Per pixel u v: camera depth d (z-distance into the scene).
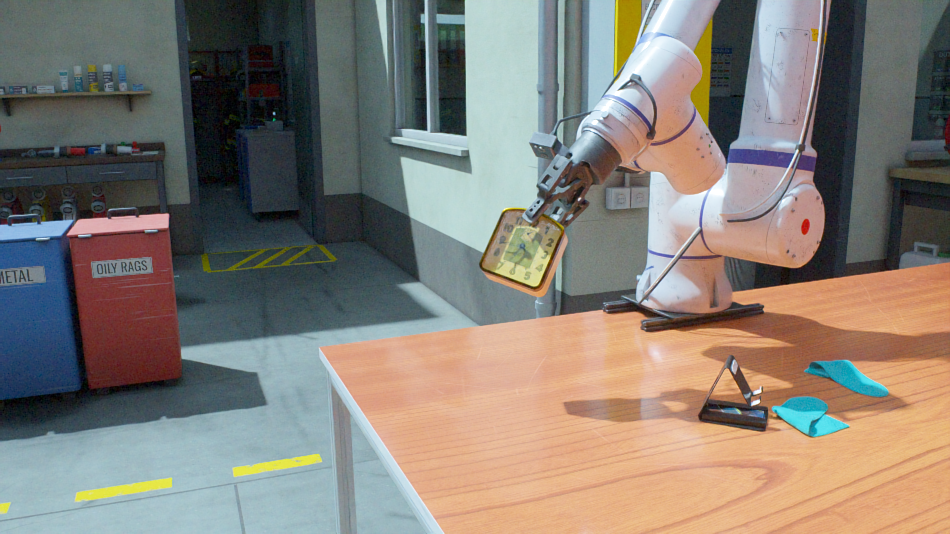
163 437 2.851
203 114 11.348
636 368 1.309
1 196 5.347
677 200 1.514
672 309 1.541
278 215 8.234
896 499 0.865
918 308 1.636
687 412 1.124
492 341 1.464
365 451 2.732
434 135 4.778
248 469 2.600
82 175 5.266
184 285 5.197
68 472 2.575
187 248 6.215
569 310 3.192
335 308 4.588
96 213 5.497
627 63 1.398
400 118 5.560
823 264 3.731
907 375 1.248
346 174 6.564
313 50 6.253
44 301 3.088
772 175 1.365
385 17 5.449
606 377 1.269
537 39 3.245
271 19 9.839
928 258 3.598
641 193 3.135
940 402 1.135
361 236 6.718
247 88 8.883
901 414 1.097
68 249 3.249
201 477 2.546
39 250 3.044
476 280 4.189
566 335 1.494
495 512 0.862
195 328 4.217
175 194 6.101
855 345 1.404
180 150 6.048
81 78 5.571
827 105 3.613
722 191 1.447
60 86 5.648
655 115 1.123
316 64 6.285
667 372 1.287
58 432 2.892
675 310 1.539
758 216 1.359
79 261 3.107
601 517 0.847
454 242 4.473
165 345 3.299
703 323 1.557
